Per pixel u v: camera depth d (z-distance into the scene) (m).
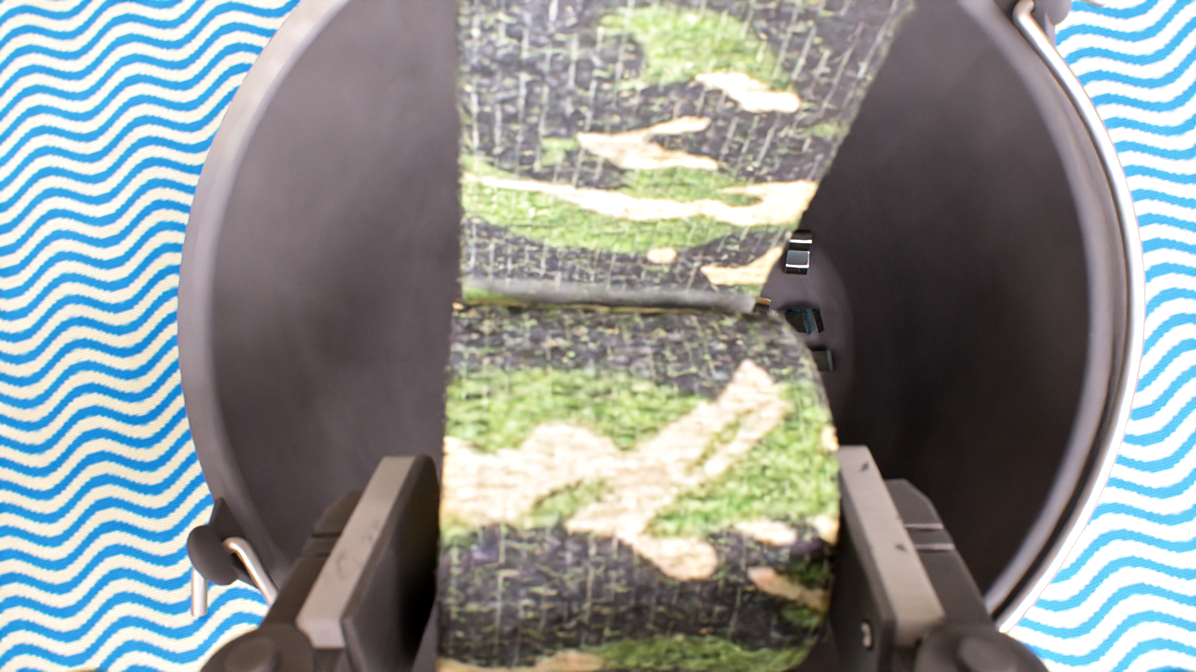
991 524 0.254
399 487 0.114
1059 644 0.469
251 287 0.289
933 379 0.355
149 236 0.557
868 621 0.092
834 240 0.464
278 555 0.253
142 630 0.527
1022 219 0.273
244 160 0.272
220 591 0.525
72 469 0.545
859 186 0.396
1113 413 0.224
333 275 0.348
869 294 0.443
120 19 0.578
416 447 0.407
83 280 0.559
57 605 0.535
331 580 0.097
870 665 0.092
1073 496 0.228
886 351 0.423
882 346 0.430
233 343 0.276
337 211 0.339
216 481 0.255
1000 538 0.244
